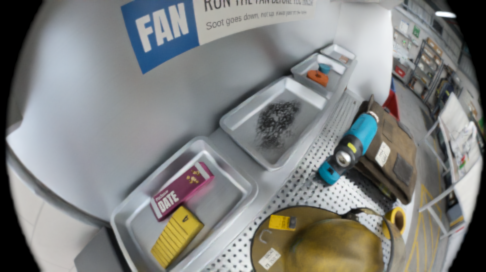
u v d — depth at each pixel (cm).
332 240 20.7
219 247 18.2
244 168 25.8
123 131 15.3
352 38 53.5
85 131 10.5
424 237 56.6
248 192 22.2
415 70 233.2
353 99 67.2
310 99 34.7
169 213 19.7
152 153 21.1
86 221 14.6
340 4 45.0
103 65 9.4
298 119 31.8
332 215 34.5
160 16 11.3
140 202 20.2
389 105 82.0
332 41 61.9
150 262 15.2
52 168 6.6
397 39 238.9
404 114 194.7
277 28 26.9
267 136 29.3
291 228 32.2
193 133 26.4
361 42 50.9
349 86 71.5
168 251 15.5
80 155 10.6
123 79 12.3
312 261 19.8
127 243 14.9
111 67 10.3
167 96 18.4
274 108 34.0
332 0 35.5
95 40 7.2
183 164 25.0
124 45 10.3
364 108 53.8
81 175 11.3
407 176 28.5
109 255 14.2
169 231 16.8
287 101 35.4
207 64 20.6
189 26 14.8
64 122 7.5
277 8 23.0
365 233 18.9
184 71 18.3
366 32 45.4
